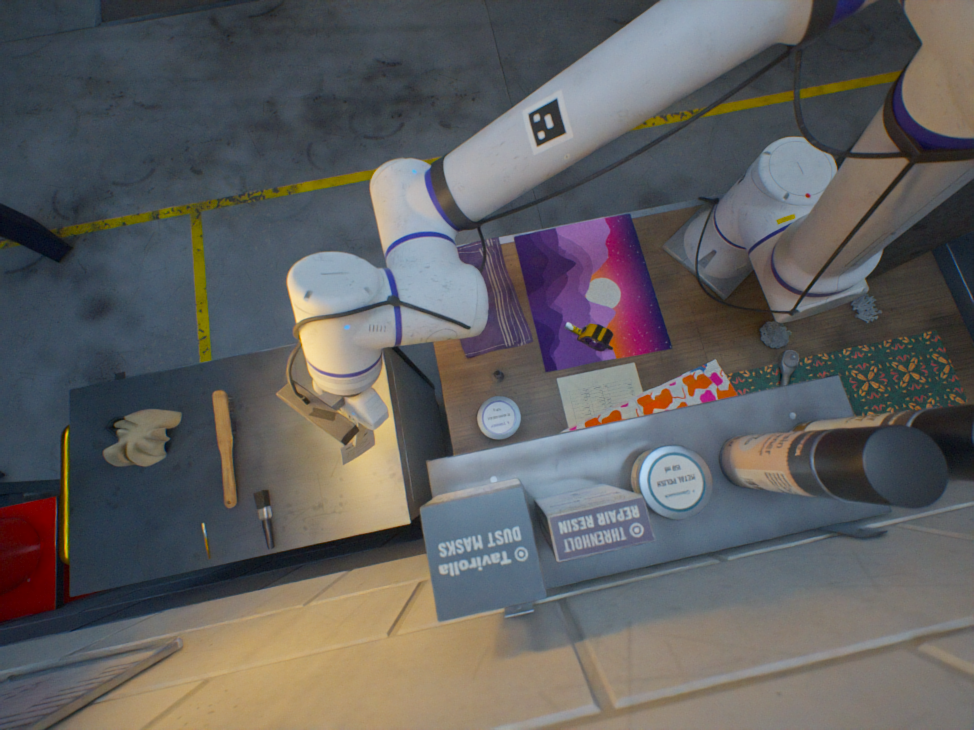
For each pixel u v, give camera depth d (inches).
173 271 80.35
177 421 35.77
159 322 78.28
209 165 85.00
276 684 14.84
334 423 21.09
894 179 15.41
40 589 44.84
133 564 33.72
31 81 89.54
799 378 39.14
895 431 11.81
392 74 89.13
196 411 36.19
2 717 16.32
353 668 14.83
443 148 85.35
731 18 13.32
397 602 21.46
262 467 35.18
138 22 92.49
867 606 11.80
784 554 16.87
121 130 86.87
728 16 13.31
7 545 42.55
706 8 13.37
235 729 12.38
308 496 34.67
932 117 13.10
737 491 19.02
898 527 17.53
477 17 91.99
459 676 12.71
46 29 92.31
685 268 41.54
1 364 76.89
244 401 36.33
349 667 14.98
